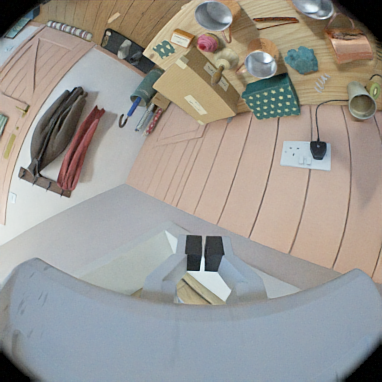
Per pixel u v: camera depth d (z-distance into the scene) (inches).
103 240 19.27
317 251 8.70
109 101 42.87
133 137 52.98
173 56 13.66
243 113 20.99
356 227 6.38
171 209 24.84
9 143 20.82
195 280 17.91
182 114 36.95
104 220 25.93
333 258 7.29
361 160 6.84
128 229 21.21
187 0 12.64
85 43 26.09
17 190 26.31
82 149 37.89
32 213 31.39
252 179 16.41
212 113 18.46
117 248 16.49
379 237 4.05
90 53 29.90
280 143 14.79
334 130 9.58
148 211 25.94
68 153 35.44
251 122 19.16
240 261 2.48
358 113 6.07
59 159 36.34
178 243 2.97
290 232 11.28
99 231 22.08
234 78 14.63
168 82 14.68
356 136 7.29
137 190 40.50
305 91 10.74
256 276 2.10
